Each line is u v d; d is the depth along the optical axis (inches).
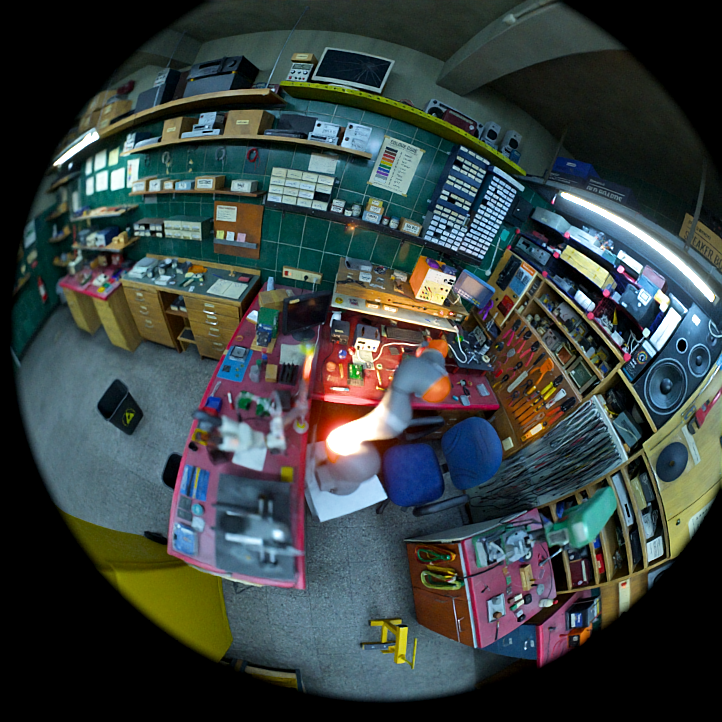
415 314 68.99
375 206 55.73
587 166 32.39
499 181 50.55
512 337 62.82
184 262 57.91
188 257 59.81
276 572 15.62
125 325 48.37
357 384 51.96
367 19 14.88
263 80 28.38
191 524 16.53
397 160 51.40
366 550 42.81
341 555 39.79
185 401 55.80
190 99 18.50
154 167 33.82
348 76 28.37
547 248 55.01
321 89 29.05
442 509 36.07
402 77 33.87
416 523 53.05
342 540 43.71
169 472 30.24
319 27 17.51
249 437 25.90
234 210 53.42
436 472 53.09
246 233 59.21
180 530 14.18
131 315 51.75
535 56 9.52
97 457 19.45
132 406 36.82
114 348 49.15
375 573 37.10
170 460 31.88
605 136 21.63
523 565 22.86
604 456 25.06
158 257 55.32
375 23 16.47
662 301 19.51
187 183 39.07
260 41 16.99
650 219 16.59
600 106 13.45
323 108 38.82
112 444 27.44
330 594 28.56
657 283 21.31
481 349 72.21
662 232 14.07
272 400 41.76
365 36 22.74
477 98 37.34
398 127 44.78
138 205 39.59
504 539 23.11
